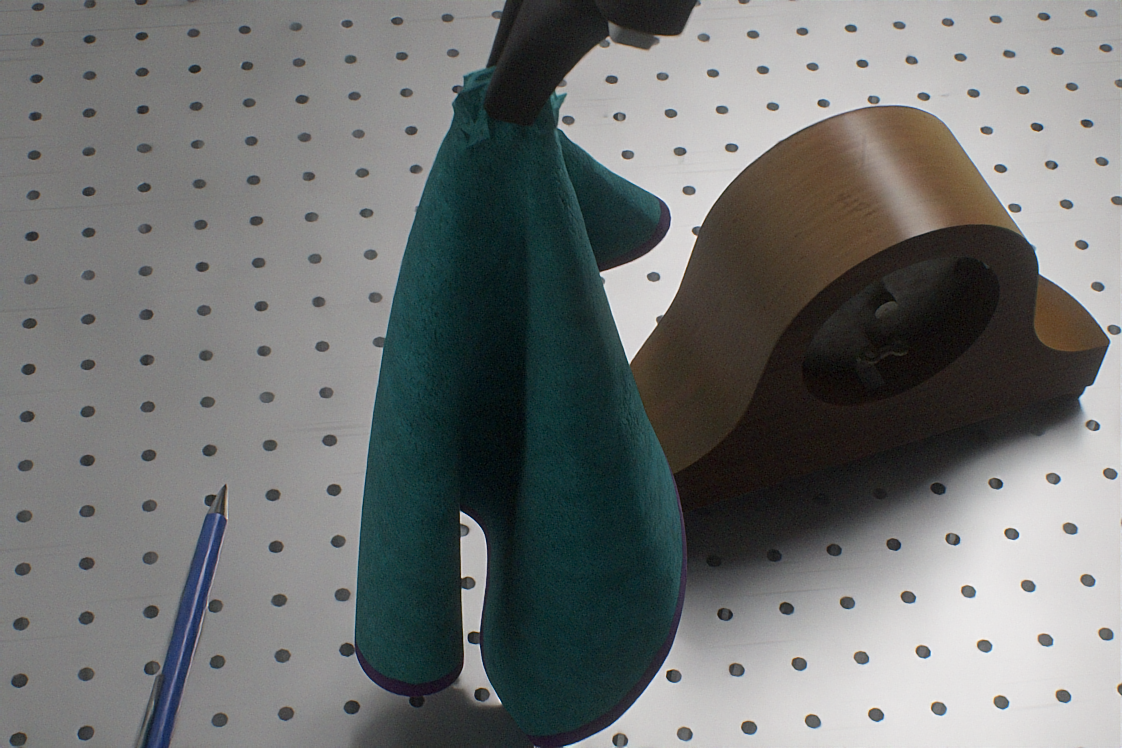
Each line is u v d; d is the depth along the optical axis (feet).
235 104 3.240
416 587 2.211
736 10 3.420
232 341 2.950
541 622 2.319
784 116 3.273
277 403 2.886
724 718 2.611
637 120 3.254
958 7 3.446
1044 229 3.147
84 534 2.741
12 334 2.942
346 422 2.871
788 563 2.758
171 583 2.700
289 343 2.952
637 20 1.523
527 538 2.247
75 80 3.258
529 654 2.386
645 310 3.017
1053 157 3.241
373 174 3.160
